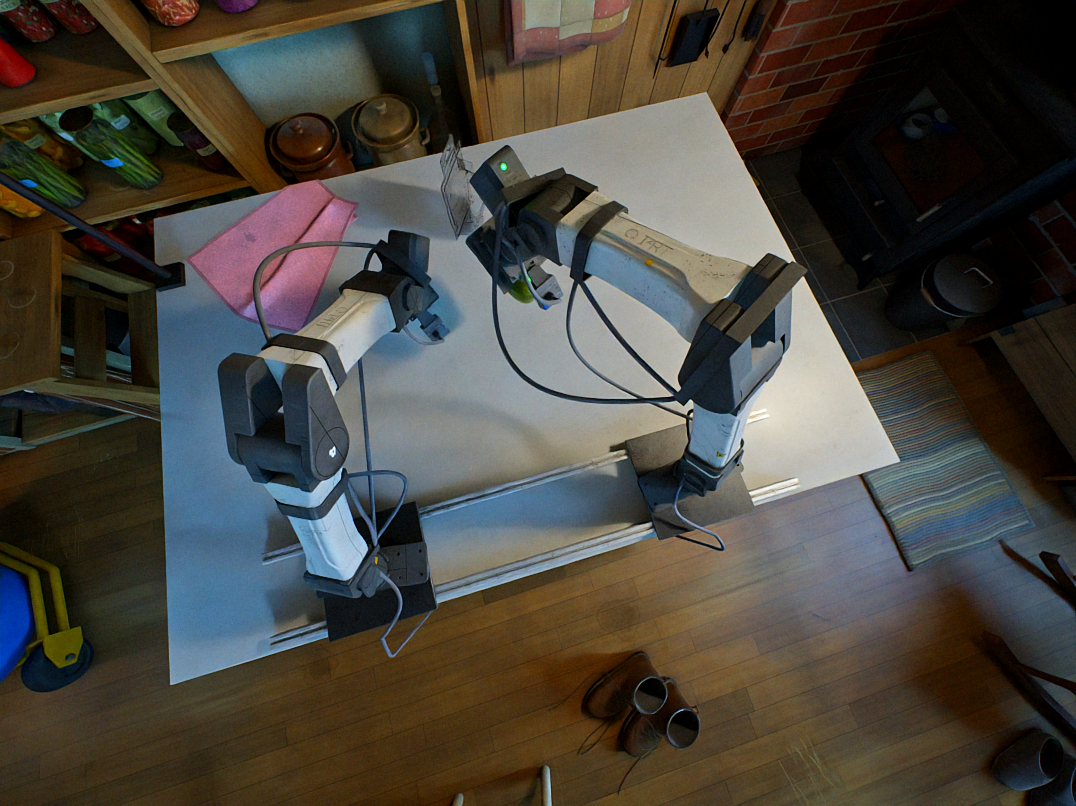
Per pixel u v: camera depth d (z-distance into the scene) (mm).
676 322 328
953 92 1200
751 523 1481
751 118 1661
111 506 1512
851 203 1607
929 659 1361
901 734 1304
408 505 660
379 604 621
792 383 740
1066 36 1110
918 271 1751
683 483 602
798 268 279
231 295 794
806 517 1486
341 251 821
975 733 1304
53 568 1390
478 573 643
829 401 730
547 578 1436
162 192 1020
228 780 1283
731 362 289
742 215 838
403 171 873
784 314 308
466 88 1042
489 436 717
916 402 1594
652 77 1389
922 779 1272
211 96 909
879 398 1599
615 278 356
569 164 876
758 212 839
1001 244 1676
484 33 1103
